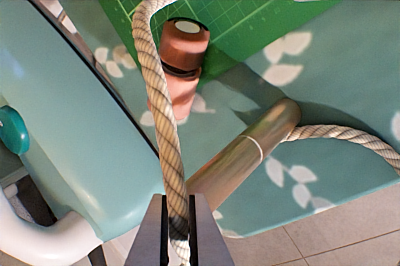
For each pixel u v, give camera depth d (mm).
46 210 2110
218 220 331
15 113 320
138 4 281
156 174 342
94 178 319
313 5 214
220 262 125
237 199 309
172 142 139
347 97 228
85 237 322
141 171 336
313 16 217
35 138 321
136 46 155
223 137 292
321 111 241
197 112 296
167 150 138
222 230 333
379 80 213
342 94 229
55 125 321
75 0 318
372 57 210
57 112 324
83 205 320
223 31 253
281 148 268
